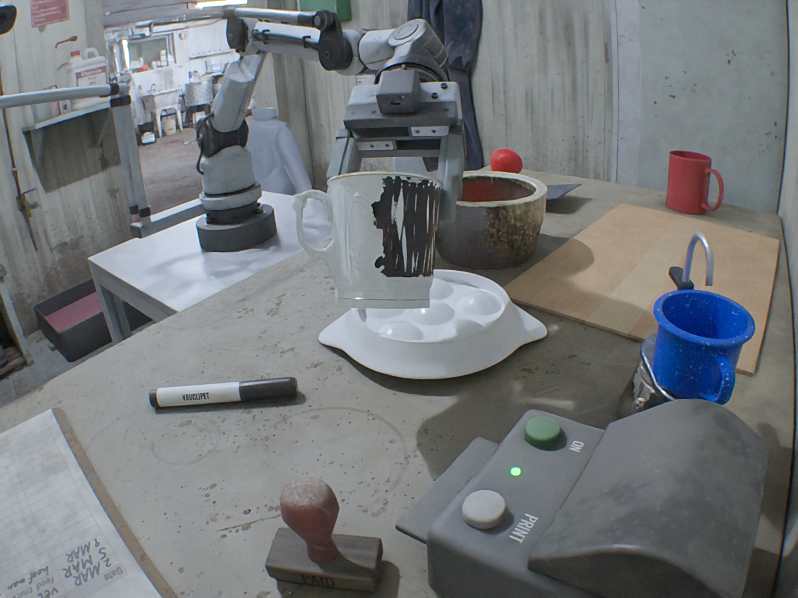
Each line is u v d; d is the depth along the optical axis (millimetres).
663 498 187
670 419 236
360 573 259
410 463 365
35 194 2051
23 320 2112
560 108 2343
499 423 396
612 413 389
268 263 881
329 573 259
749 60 784
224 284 816
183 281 840
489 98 2550
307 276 673
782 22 701
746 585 220
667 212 814
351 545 277
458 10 2384
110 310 1030
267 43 672
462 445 378
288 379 439
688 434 219
